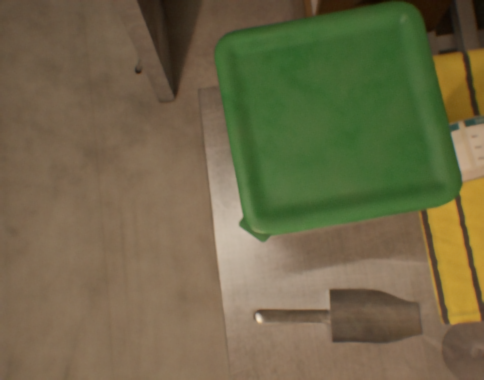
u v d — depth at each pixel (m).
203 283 1.581
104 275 1.590
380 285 0.685
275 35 0.538
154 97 1.686
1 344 1.561
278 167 0.517
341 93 0.530
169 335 1.556
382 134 0.521
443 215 0.699
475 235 0.693
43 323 1.569
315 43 0.539
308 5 1.334
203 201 1.624
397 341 0.673
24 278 1.593
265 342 0.675
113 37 1.724
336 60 0.536
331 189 0.513
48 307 1.577
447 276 0.685
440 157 0.514
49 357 1.552
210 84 1.691
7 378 1.544
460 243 0.692
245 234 0.699
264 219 0.505
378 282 0.686
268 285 0.687
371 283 0.686
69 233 1.614
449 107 0.725
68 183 1.642
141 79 1.697
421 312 0.678
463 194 0.703
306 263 0.691
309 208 0.509
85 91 1.694
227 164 0.717
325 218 0.505
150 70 1.458
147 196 1.630
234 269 0.691
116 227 1.615
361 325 0.674
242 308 0.683
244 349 0.674
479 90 0.728
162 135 1.663
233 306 0.683
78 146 1.662
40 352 1.555
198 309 1.568
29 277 1.593
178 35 1.722
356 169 0.516
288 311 0.648
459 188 0.509
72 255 1.602
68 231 1.615
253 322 0.679
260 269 0.691
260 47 0.540
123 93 1.691
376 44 0.538
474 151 0.620
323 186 0.513
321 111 0.527
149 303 1.573
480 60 0.732
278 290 0.686
